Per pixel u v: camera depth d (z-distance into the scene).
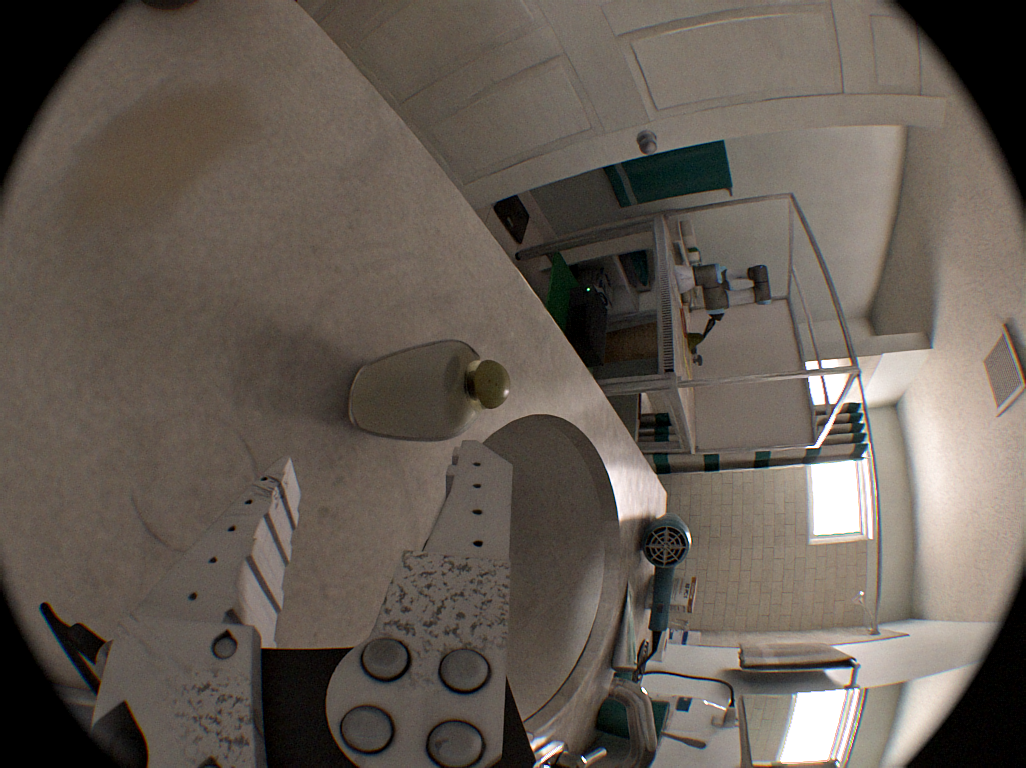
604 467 0.478
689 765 0.349
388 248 0.194
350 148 0.169
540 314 0.346
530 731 0.284
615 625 0.500
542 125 1.038
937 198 0.923
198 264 0.108
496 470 0.097
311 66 0.141
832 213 1.643
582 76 0.858
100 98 0.056
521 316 0.315
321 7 0.694
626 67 0.801
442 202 0.235
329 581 0.146
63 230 0.059
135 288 0.086
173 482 0.096
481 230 0.273
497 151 1.156
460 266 0.248
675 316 1.454
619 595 0.517
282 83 0.128
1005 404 0.632
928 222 1.079
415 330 0.209
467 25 0.758
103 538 0.069
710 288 1.494
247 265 0.126
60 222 0.057
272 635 0.062
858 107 0.611
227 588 0.051
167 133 0.086
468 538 0.072
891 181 1.257
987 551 0.641
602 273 2.511
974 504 0.825
